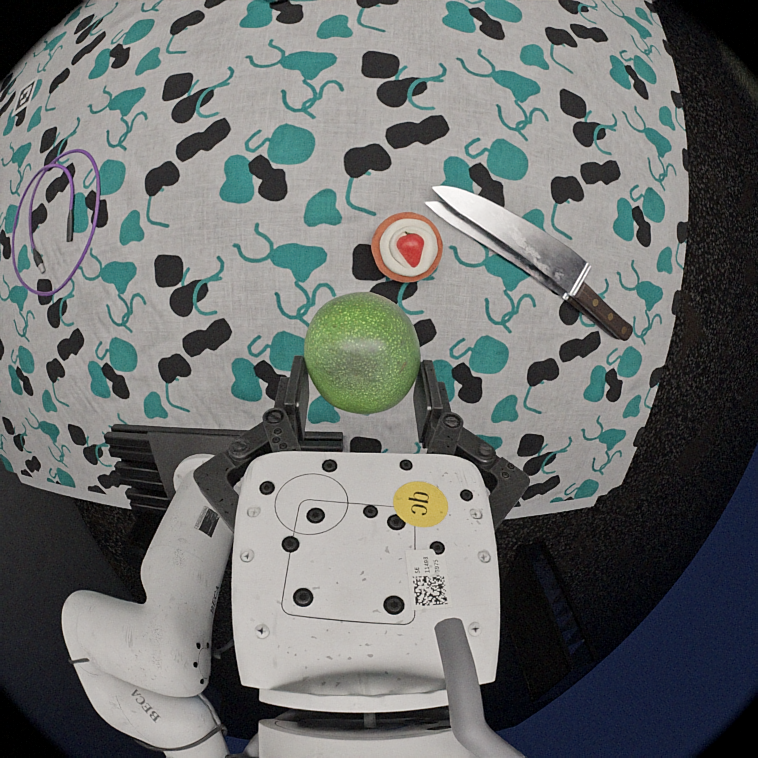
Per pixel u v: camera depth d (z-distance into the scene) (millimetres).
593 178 374
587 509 1948
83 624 201
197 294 411
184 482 428
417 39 290
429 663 87
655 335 477
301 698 71
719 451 1940
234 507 141
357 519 124
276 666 84
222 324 430
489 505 140
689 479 2005
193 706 225
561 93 321
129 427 469
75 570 1531
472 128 348
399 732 71
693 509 2202
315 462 144
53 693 755
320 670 83
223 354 447
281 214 381
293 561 110
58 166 290
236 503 142
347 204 383
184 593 280
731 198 1141
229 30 258
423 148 359
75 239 352
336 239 399
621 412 533
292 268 410
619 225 402
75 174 310
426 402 185
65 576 1408
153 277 394
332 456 148
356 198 381
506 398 503
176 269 394
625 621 3055
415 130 348
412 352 182
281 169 358
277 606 98
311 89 317
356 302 175
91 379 442
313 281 418
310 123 337
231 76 294
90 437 483
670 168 358
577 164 367
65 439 482
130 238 368
